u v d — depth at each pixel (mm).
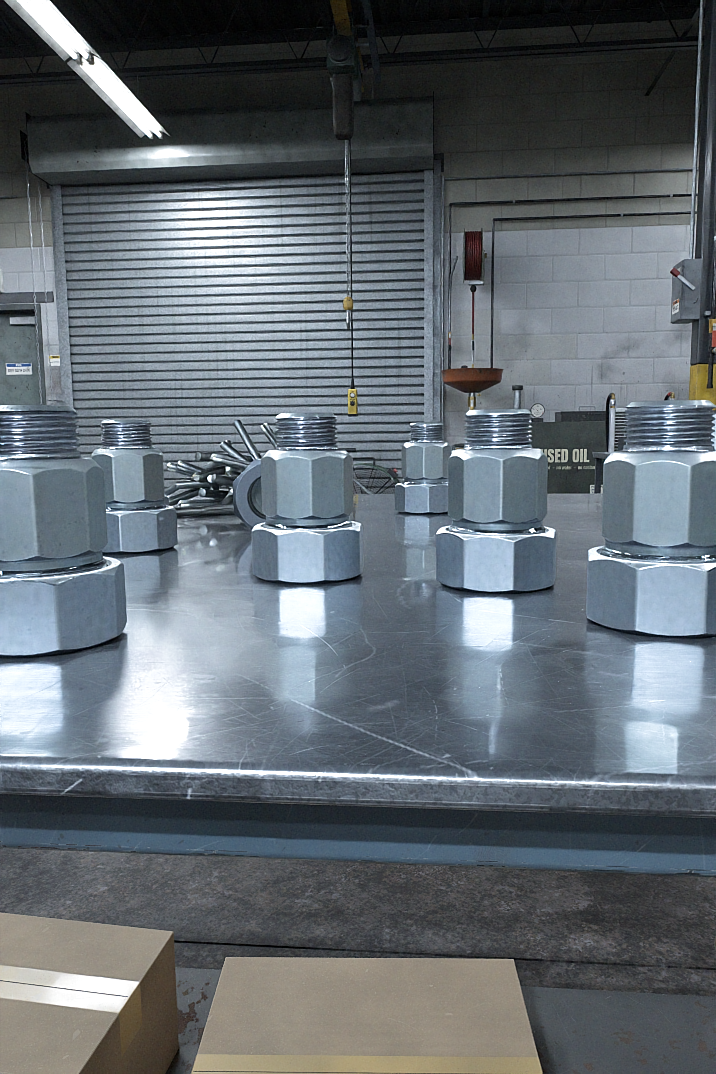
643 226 6176
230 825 256
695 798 174
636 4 5929
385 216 6292
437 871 1698
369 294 6384
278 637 300
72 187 6494
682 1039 934
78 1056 726
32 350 6919
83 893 1630
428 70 6171
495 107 6160
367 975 948
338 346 6462
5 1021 770
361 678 248
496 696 230
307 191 6323
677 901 1580
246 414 6608
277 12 5988
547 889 1627
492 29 6082
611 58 6038
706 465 288
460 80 6158
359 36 6178
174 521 540
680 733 200
